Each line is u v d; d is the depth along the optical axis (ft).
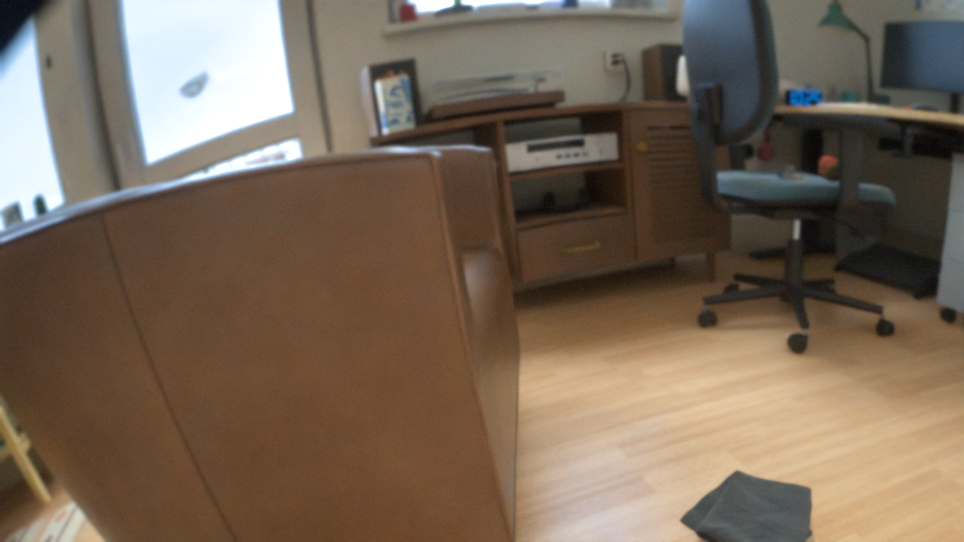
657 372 4.572
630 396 4.244
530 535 3.022
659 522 3.050
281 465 1.948
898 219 7.674
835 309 5.862
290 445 1.906
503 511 2.296
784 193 4.017
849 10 6.034
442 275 1.655
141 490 1.836
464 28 4.611
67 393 1.469
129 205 1.167
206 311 1.497
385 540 2.275
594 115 5.485
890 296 6.370
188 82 3.739
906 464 3.388
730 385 4.323
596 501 3.225
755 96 3.471
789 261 5.096
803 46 6.262
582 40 5.252
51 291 1.210
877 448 3.543
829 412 3.937
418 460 2.070
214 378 1.656
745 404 4.063
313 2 3.922
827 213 4.172
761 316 5.649
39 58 2.128
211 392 1.684
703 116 3.950
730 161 5.163
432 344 1.798
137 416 1.640
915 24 4.851
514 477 2.812
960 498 3.094
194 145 4.248
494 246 3.528
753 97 3.491
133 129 3.660
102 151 3.511
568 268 5.739
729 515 2.941
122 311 1.381
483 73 5.078
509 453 2.684
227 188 1.265
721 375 4.476
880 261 6.867
